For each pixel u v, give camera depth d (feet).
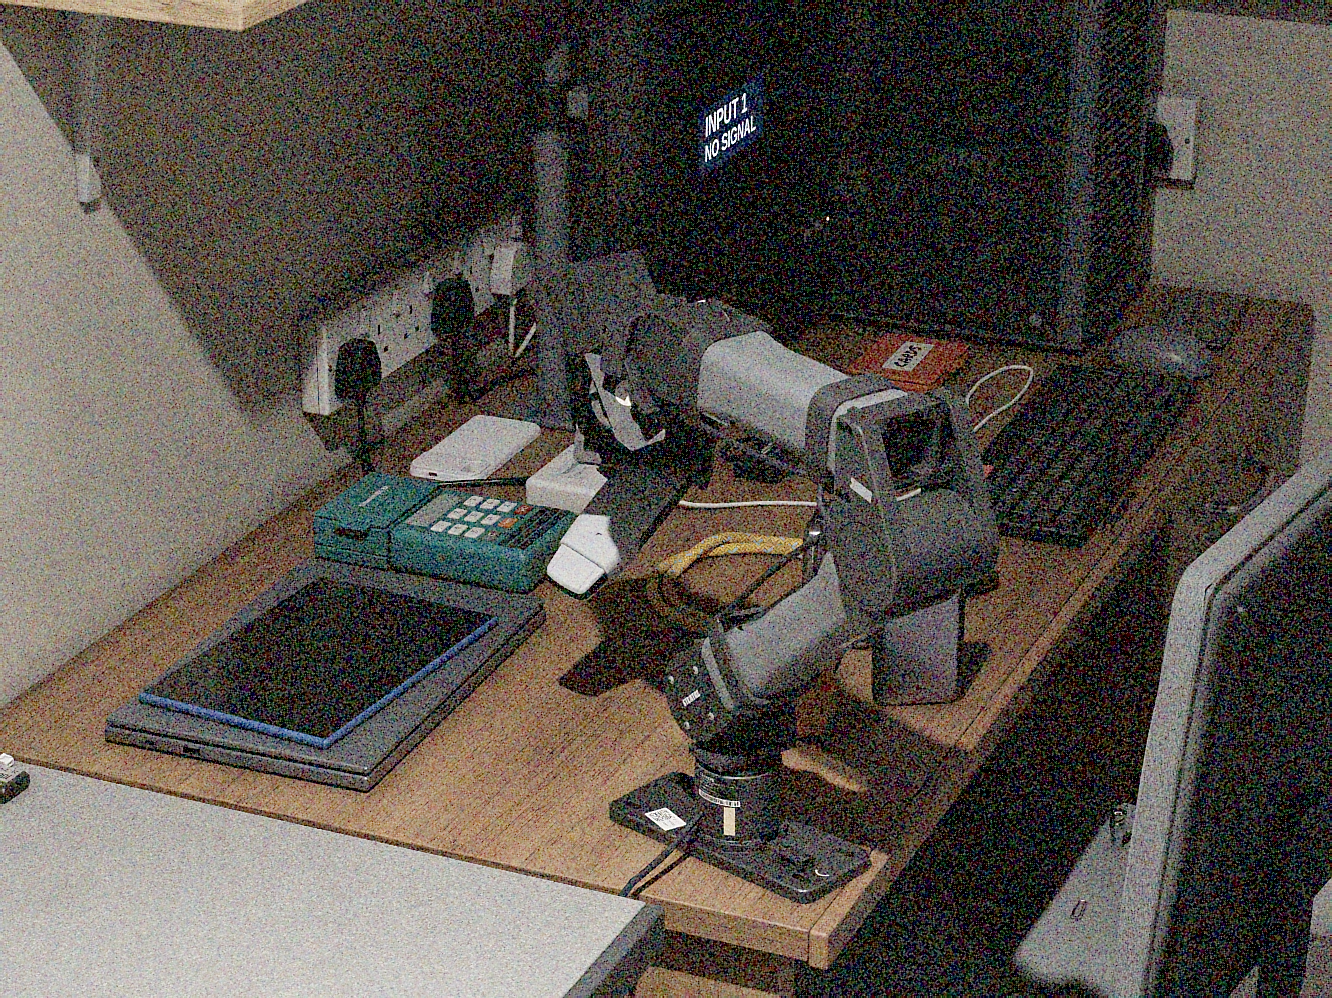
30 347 7.867
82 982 6.660
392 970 6.708
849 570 6.528
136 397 8.357
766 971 7.159
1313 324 10.955
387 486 8.970
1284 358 10.557
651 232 8.893
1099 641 10.088
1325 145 10.715
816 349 10.429
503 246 9.987
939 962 8.579
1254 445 10.814
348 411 9.460
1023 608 8.559
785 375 6.710
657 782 7.559
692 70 8.981
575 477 9.143
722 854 7.237
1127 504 9.227
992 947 8.649
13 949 6.782
